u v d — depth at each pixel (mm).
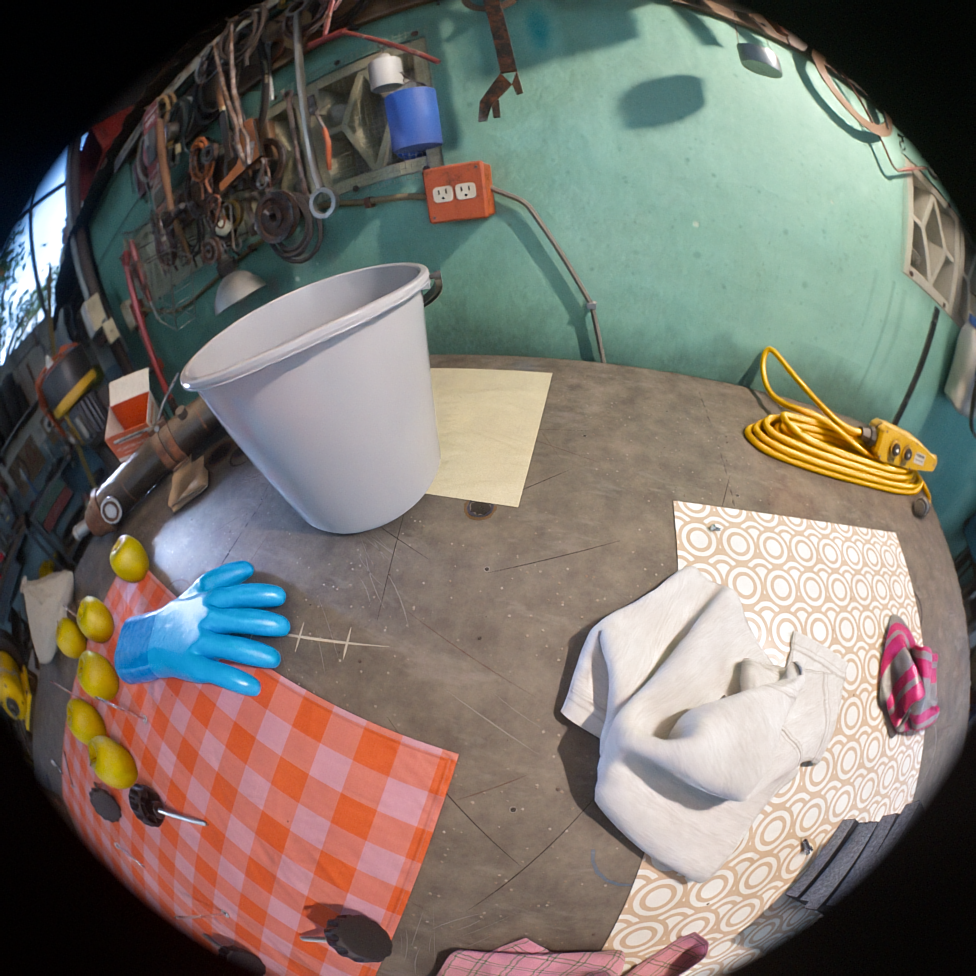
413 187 444
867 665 170
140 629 233
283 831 151
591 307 537
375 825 171
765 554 302
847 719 144
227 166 317
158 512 456
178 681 245
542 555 345
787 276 362
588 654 252
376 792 194
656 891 100
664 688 204
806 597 254
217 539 398
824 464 351
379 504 356
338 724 237
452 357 668
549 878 133
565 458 437
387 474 336
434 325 667
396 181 436
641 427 467
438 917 104
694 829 130
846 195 167
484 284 575
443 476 435
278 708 243
